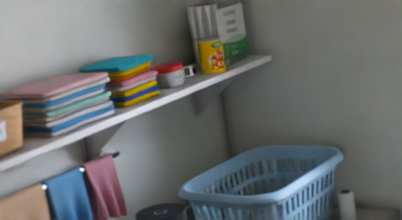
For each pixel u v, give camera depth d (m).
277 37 2.963
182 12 2.976
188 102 3.005
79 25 2.583
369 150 2.873
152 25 2.850
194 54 2.884
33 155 2.109
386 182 2.867
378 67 2.780
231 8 2.887
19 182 2.400
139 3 2.798
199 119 3.056
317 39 2.879
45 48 2.475
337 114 2.907
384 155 2.846
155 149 2.866
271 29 2.969
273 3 2.938
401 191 2.843
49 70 2.488
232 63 2.899
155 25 2.862
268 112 3.060
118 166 2.723
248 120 3.117
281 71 2.988
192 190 2.744
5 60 2.358
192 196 2.620
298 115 2.994
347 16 2.796
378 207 2.907
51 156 2.496
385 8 2.715
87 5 2.609
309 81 2.936
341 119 2.903
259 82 3.050
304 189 2.644
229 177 3.203
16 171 2.391
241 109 3.122
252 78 3.062
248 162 2.990
